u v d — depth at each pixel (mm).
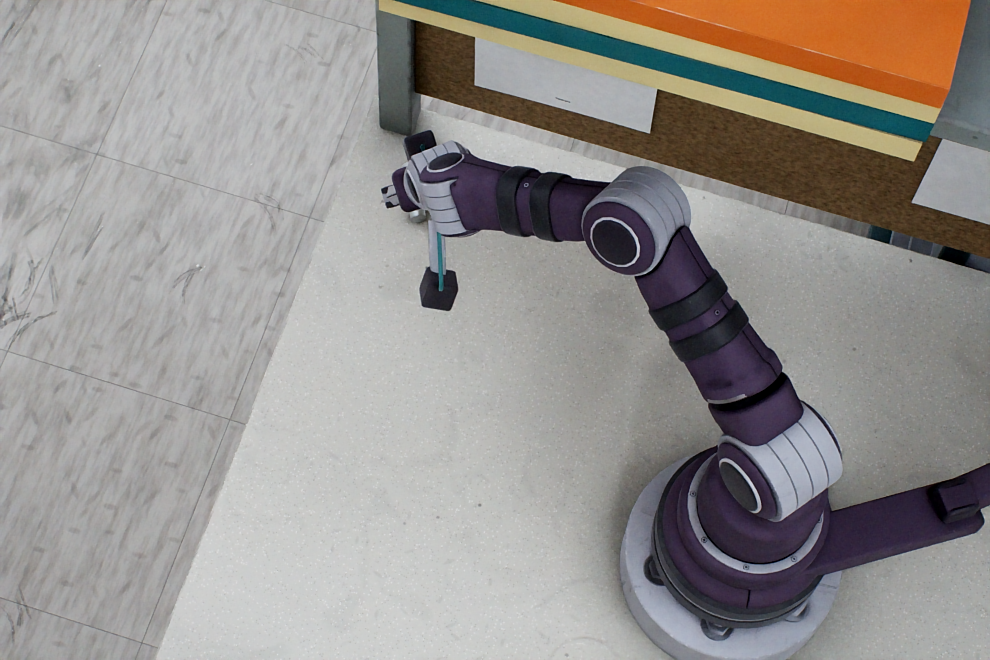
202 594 1522
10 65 2691
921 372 1627
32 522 2423
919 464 1593
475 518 1558
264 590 1526
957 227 1577
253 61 2710
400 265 1647
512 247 1659
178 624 1512
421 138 1477
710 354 1275
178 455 2467
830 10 978
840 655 1524
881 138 1020
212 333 2538
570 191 1283
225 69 2703
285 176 2638
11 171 2623
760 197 2656
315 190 2631
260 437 1578
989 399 1620
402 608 1525
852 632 1532
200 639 1508
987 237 1577
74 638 2365
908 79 965
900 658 1526
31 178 2620
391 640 1514
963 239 1591
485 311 1633
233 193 2624
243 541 1542
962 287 1661
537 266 1652
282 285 2571
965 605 1546
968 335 1643
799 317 1643
